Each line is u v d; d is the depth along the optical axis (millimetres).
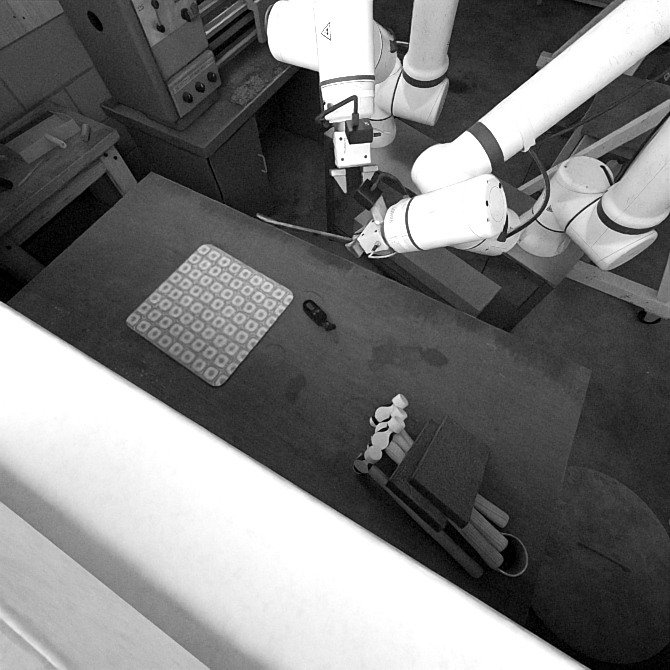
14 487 242
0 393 271
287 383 896
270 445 831
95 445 254
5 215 1242
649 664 1336
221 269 1041
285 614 212
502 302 1838
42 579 161
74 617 150
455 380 899
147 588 218
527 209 1372
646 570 951
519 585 714
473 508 701
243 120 1593
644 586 935
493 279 2077
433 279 1798
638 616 913
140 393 272
